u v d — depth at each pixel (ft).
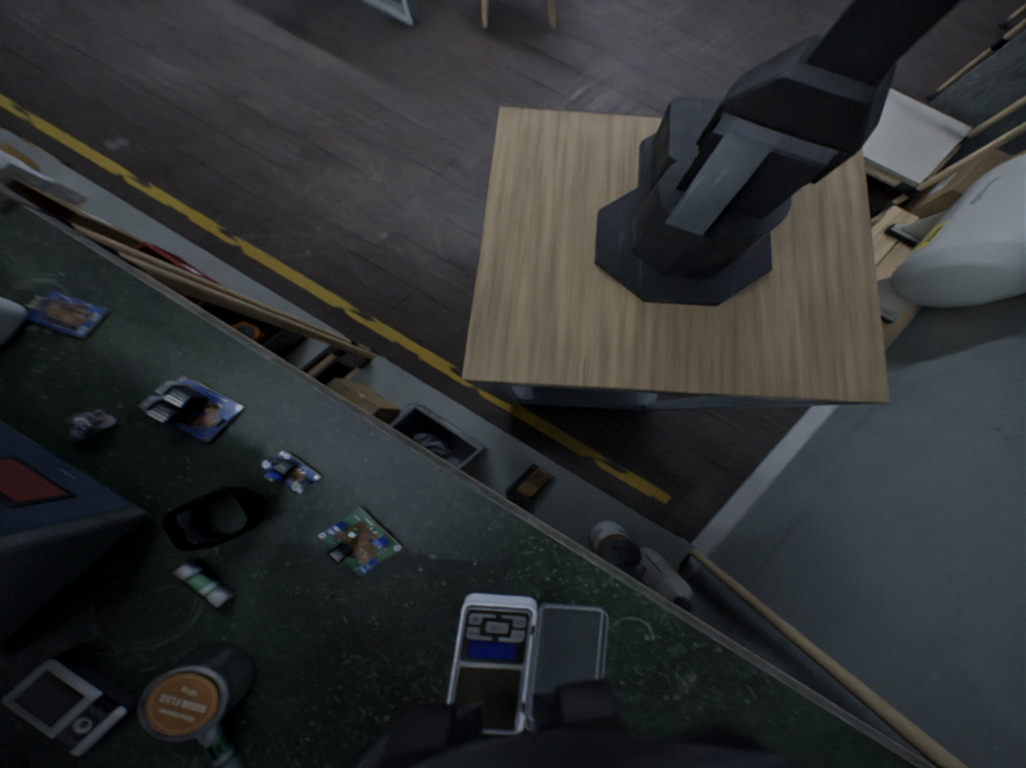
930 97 4.359
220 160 3.916
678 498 3.354
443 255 3.773
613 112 4.204
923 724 1.375
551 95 4.225
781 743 0.800
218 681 0.723
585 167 1.216
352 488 0.880
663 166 1.075
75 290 0.958
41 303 0.928
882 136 3.599
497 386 1.261
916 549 1.873
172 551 0.839
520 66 4.295
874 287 1.160
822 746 0.802
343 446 0.899
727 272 1.122
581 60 4.341
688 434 3.477
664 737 0.796
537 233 1.161
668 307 1.124
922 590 1.713
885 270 3.497
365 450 0.898
